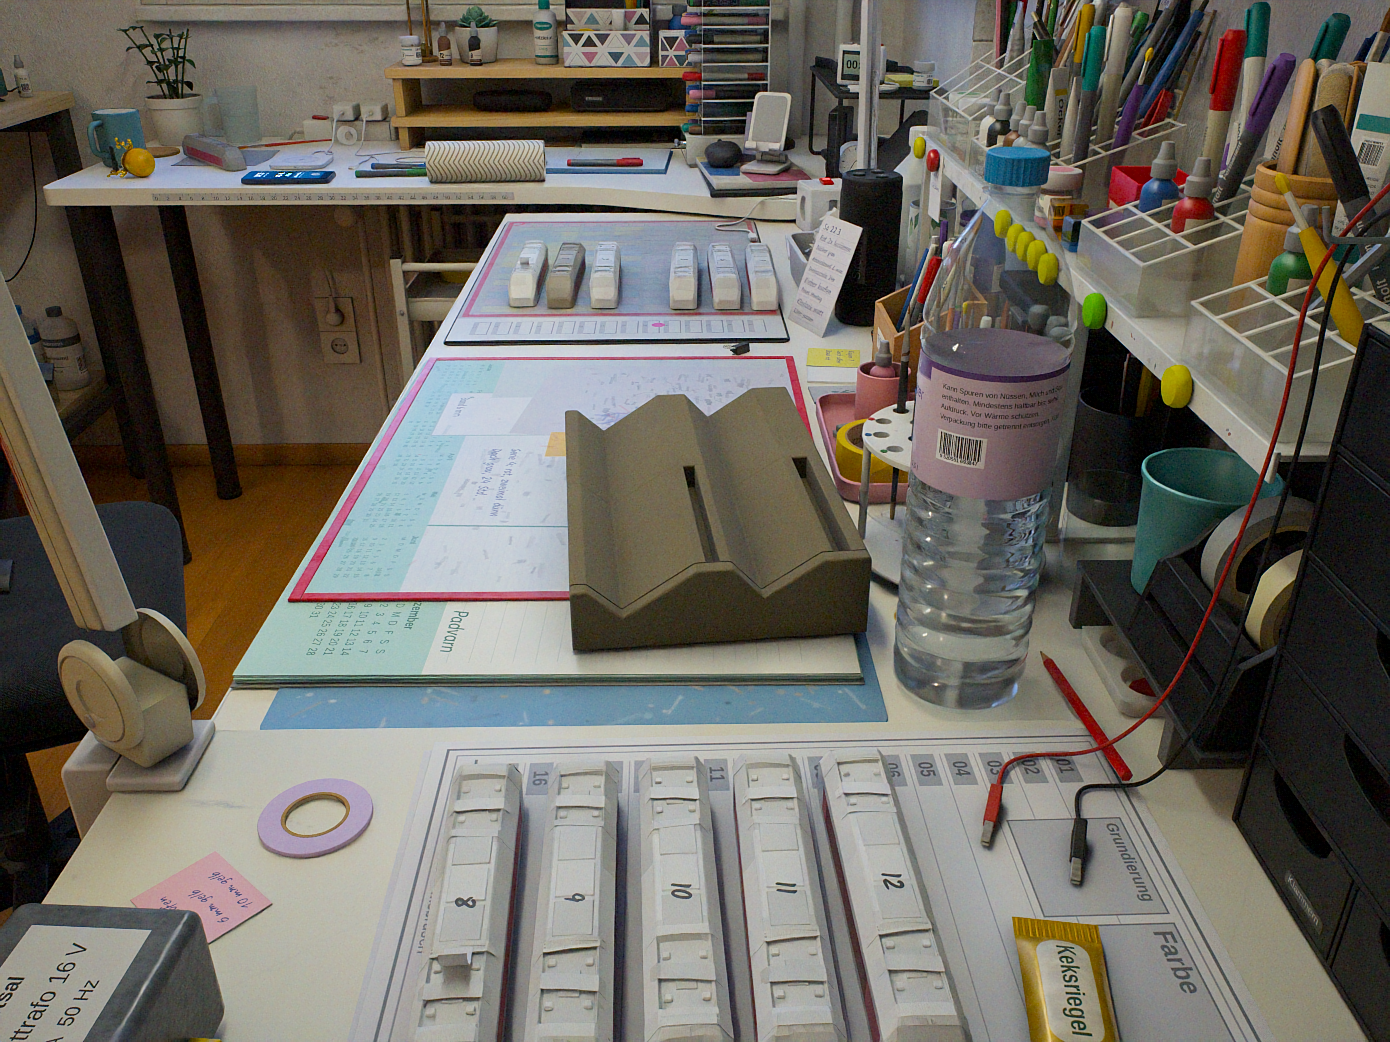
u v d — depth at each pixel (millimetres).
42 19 2362
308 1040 506
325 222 2558
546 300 1513
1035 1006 506
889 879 535
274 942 554
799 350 1353
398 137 2427
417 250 2534
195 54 2397
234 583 2310
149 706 631
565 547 904
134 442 2694
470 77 2241
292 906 574
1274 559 660
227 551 2427
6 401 580
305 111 2452
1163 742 667
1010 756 676
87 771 655
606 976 494
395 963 542
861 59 1658
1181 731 640
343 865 599
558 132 2482
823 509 859
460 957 483
